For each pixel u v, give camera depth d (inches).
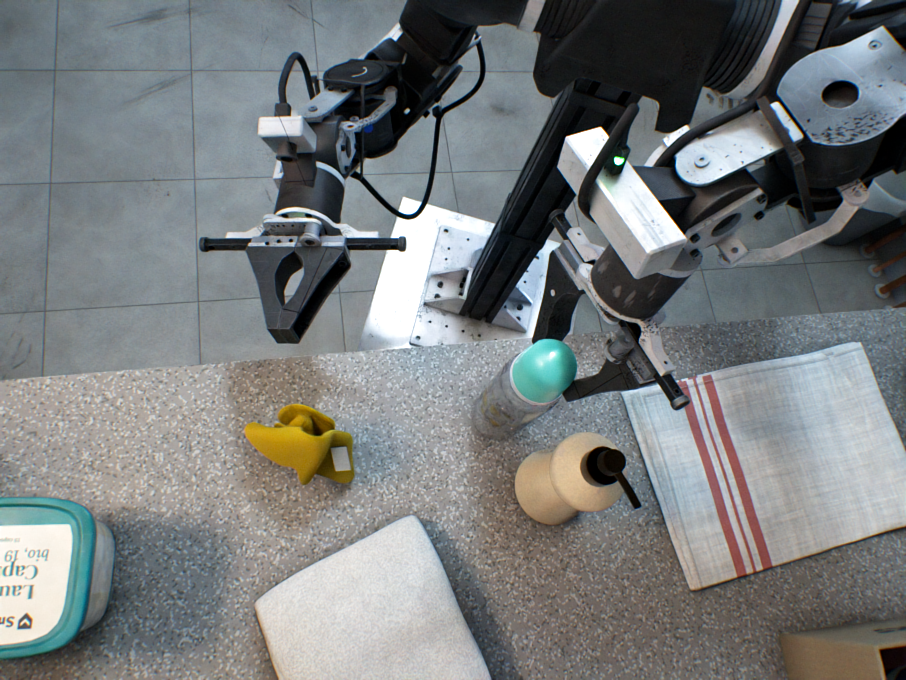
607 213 14.74
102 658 22.84
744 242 77.26
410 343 46.30
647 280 17.45
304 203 22.38
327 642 22.14
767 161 17.50
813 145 14.95
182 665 23.18
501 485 27.10
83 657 22.75
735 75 22.33
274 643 22.21
